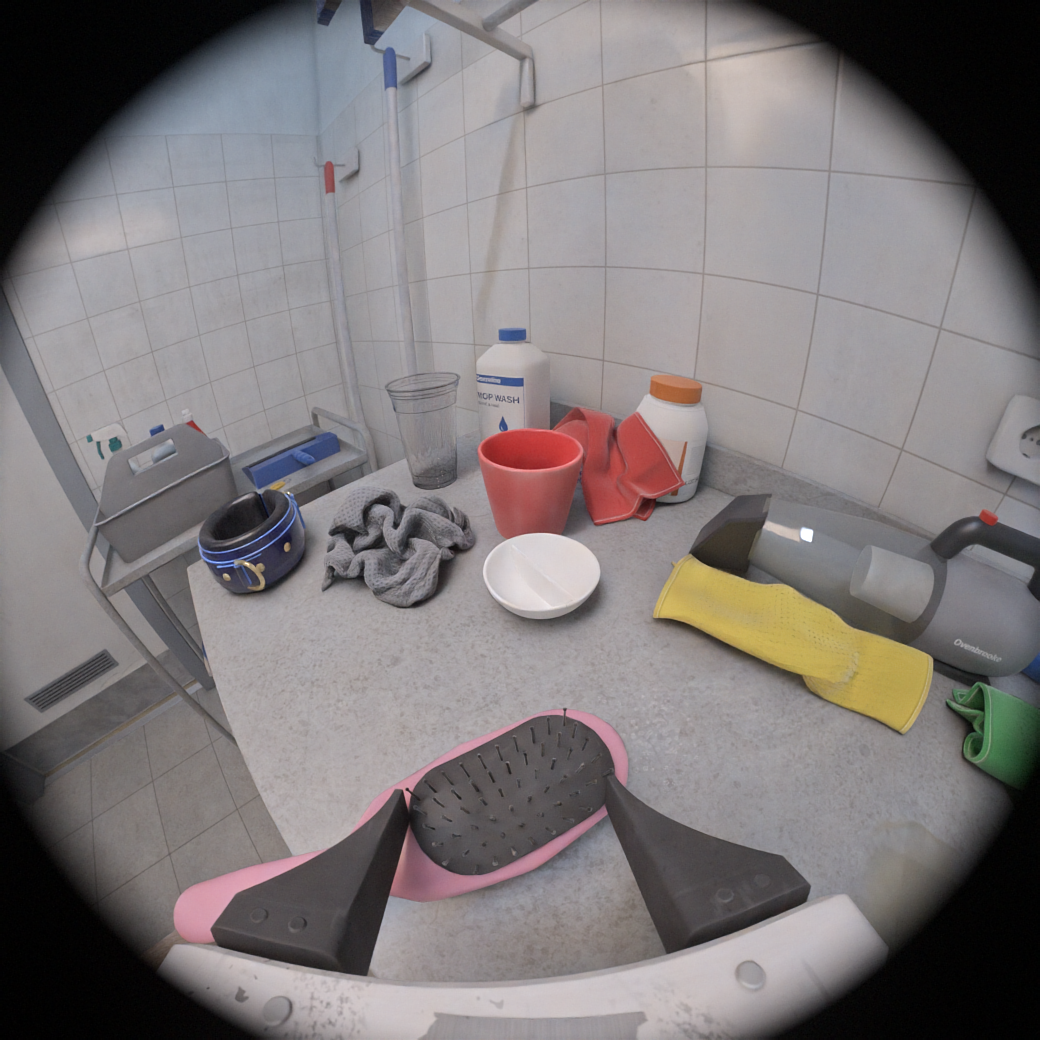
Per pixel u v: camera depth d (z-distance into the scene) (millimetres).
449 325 751
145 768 799
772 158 249
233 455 1005
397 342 905
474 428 849
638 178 365
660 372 503
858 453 348
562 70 315
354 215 783
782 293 332
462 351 762
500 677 276
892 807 139
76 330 500
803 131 209
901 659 195
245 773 887
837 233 250
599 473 466
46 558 624
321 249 929
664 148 318
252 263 794
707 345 436
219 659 273
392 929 125
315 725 233
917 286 216
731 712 232
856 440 344
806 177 238
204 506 671
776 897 51
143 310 619
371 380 1083
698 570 327
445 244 645
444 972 108
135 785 738
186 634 936
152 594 892
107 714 846
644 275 443
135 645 532
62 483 583
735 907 52
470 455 602
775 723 217
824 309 306
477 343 722
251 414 1004
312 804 183
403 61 412
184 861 599
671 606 294
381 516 391
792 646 233
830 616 249
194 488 636
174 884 537
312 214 845
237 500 380
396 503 417
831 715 210
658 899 68
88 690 781
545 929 128
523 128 409
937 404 251
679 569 332
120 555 535
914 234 194
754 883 57
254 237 757
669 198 357
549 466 436
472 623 321
